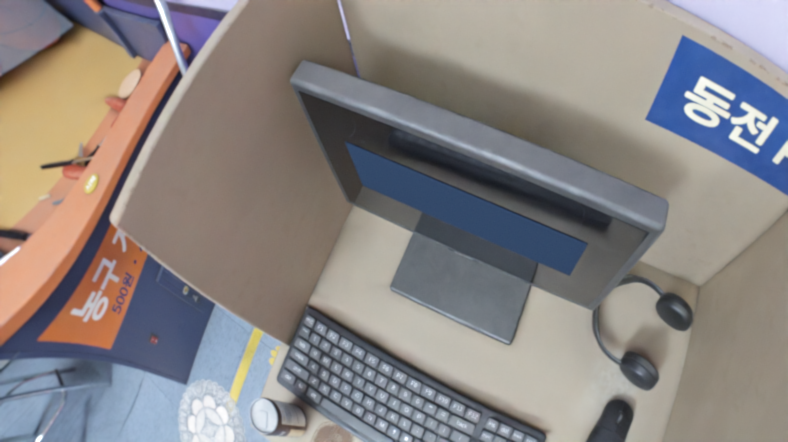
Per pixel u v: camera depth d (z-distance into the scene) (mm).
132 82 967
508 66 516
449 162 450
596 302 595
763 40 344
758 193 478
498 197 466
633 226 399
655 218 388
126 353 953
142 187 301
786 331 381
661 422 645
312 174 622
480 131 422
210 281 445
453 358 696
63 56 990
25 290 609
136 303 982
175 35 747
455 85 588
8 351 674
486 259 633
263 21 407
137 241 307
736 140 434
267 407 534
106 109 954
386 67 617
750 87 368
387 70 622
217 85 373
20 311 599
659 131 489
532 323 718
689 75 402
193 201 385
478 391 675
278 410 541
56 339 741
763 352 421
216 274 455
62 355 762
